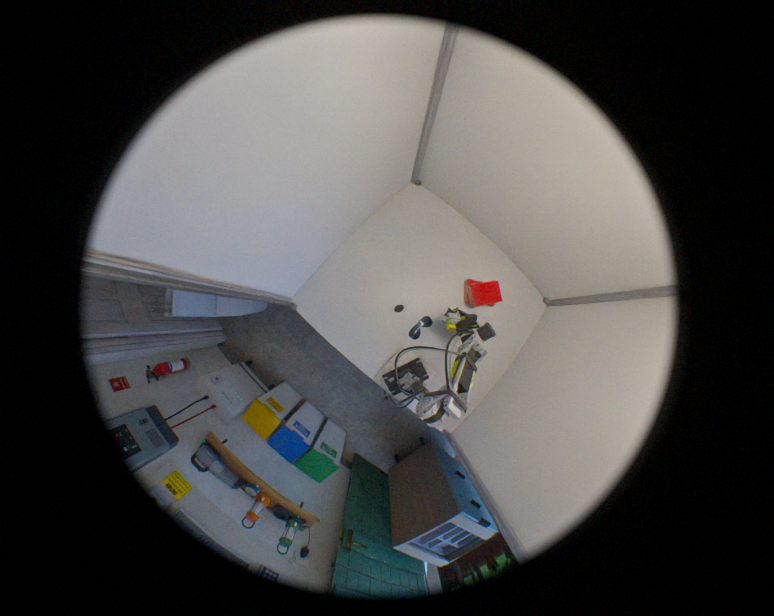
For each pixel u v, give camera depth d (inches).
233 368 52.95
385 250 34.67
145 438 17.25
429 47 8.93
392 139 19.79
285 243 21.22
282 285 27.96
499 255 34.64
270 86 6.29
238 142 8.03
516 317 33.70
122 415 15.96
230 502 22.35
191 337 47.74
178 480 17.94
